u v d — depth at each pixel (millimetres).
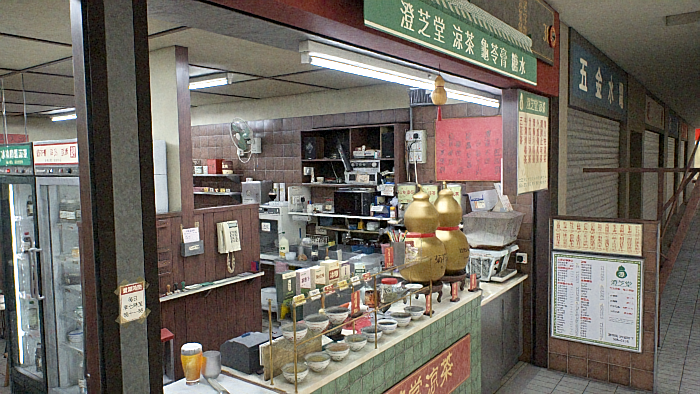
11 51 3491
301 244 5672
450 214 3421
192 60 3904
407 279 3195
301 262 5301
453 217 3427
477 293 3543
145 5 1409
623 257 3988
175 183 3492
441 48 2182
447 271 3444
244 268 3926
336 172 5854
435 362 3027
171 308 3413
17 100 6122
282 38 2076
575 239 4189
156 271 1459
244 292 3933
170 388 2112
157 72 3529
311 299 2133
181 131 3434
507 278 4257
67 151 3075
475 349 3551
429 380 2971
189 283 3519
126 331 1390
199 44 3379
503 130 3637
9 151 3559
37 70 4207
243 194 6277
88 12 1284
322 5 1769
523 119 3678
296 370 2048
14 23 2805
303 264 5285
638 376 3990
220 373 2258
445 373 3143
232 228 3765
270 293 5854
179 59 3407
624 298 4005
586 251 4140
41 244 3380
